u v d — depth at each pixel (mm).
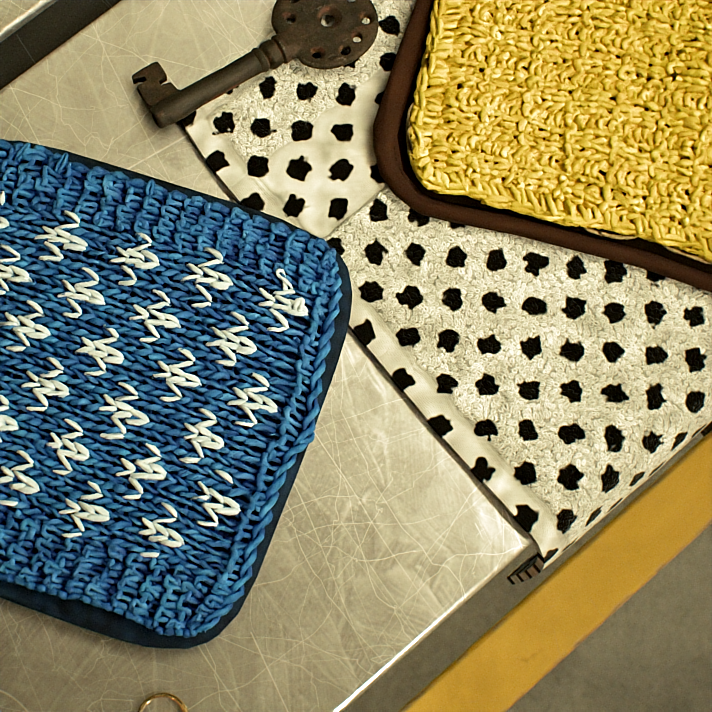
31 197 720
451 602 702
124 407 691
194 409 697
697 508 1346
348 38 749
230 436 693
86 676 685
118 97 750
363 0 756
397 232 738
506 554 709
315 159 744
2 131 742
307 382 700
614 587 1325
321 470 713
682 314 736
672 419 725
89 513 681
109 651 688
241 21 763
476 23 751
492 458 714
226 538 683
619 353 730
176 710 684
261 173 741
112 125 746
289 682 690
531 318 732
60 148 742
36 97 747
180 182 742
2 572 676
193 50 758
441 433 716
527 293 735
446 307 731
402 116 746
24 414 691
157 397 698
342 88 753
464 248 738
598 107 745
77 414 695
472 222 735
